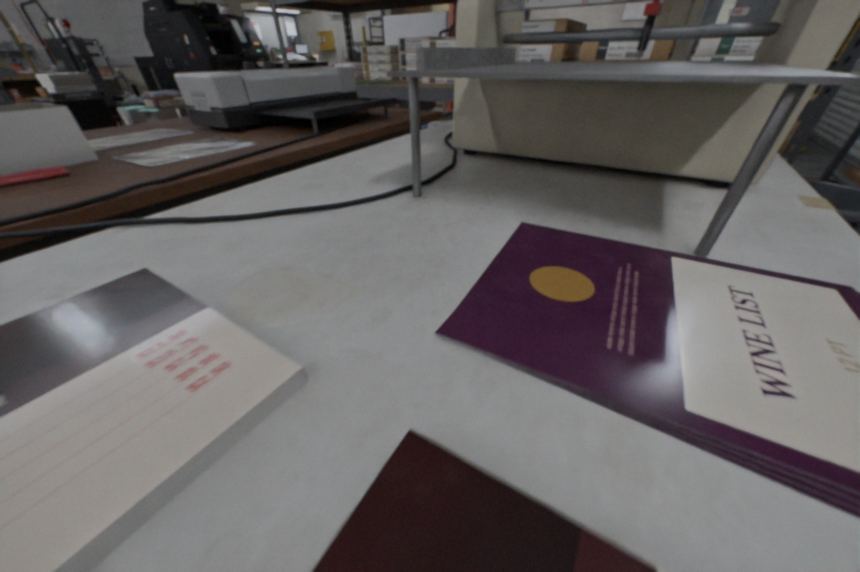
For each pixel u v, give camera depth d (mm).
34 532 128
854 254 316
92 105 3224
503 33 603
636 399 184
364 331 239
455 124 619
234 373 191
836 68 920
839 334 223
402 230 375
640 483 152
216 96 807
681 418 174
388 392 195
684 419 174
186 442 157
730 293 262
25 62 5916
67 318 234
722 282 275
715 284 273
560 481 153
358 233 370
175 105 3699
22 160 581
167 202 580
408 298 270
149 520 143
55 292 285
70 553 122
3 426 165
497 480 141
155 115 3579
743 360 206
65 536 127
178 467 147
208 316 233
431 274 299
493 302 258
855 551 130
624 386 191
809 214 394
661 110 454
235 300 271
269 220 404
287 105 965
